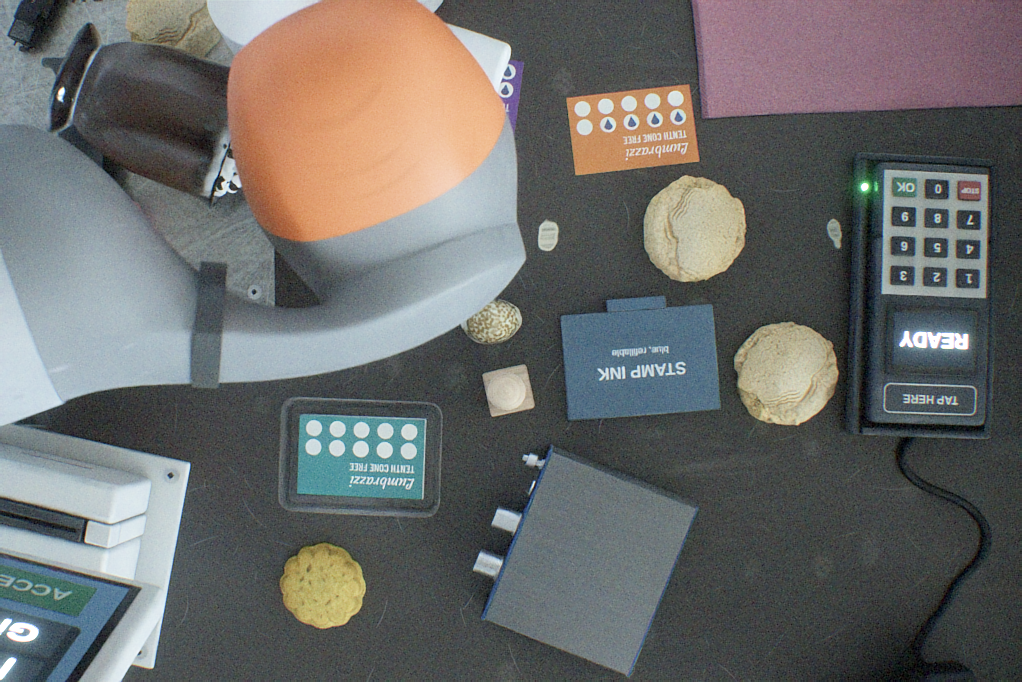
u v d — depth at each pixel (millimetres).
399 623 981
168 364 651
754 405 964
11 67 1033
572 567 923
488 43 859
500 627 975
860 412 952
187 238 1012
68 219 618
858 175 955
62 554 915
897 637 951
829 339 971
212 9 888
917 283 925
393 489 974
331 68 626
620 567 921
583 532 924
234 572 993
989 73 972
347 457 978
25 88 1031
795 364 945
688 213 960
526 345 988
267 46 641
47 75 1030
